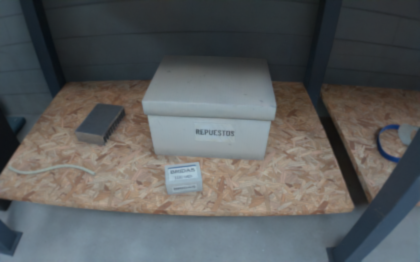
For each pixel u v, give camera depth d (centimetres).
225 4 87.8
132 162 71.8
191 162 72.1
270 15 90.0
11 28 90.7
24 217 77.6
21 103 116.6
